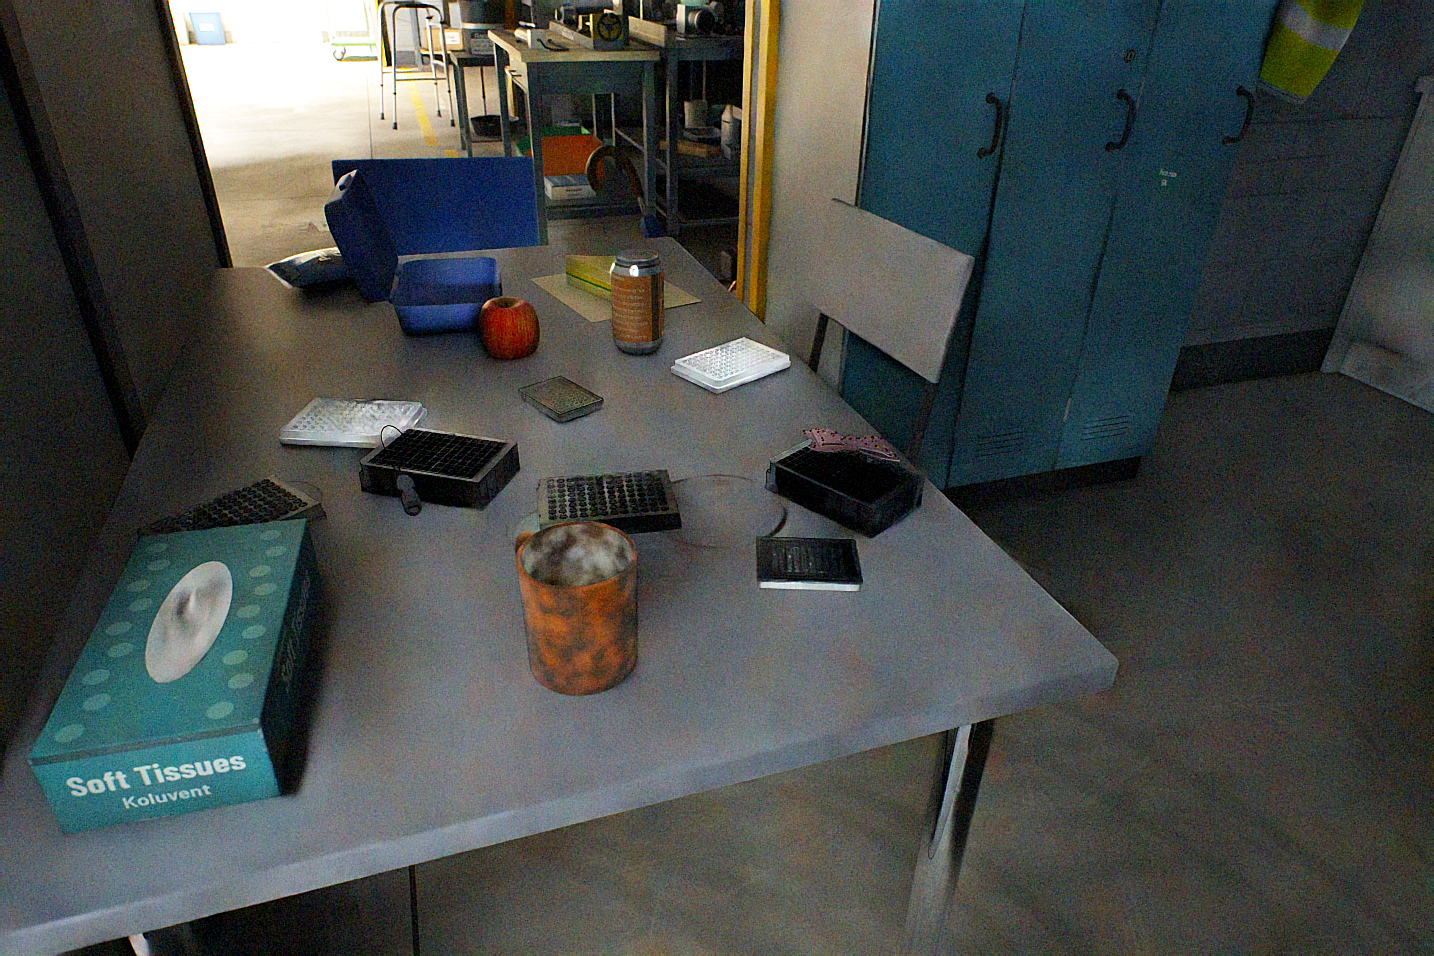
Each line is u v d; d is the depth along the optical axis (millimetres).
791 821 1438
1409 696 1711
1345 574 2049
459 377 1106
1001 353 2035
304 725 611
